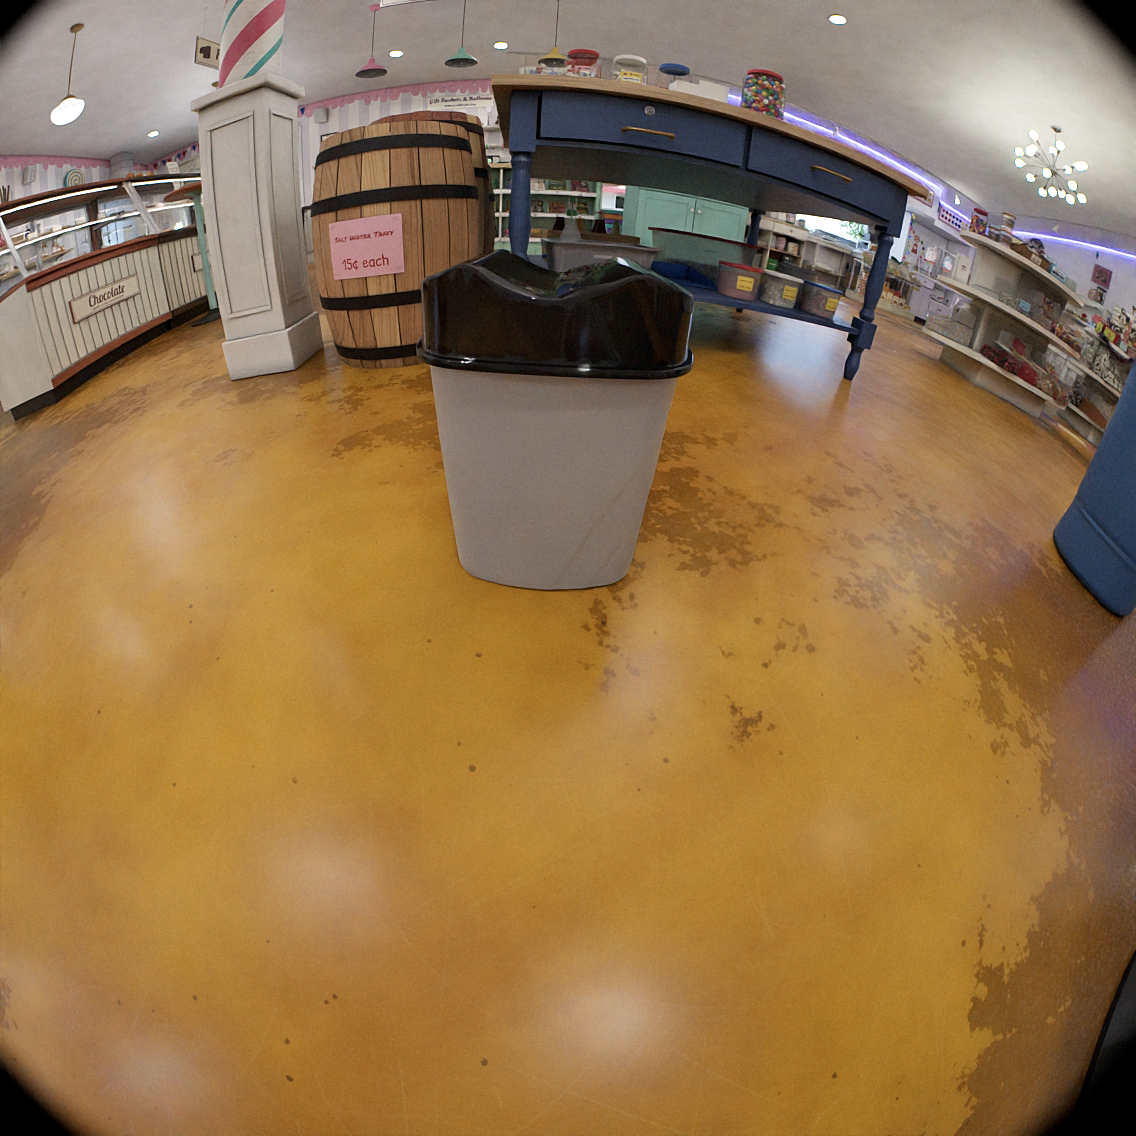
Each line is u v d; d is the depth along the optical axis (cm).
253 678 39.7
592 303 29.9
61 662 34.8
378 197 76.5
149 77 127.9
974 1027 11.2
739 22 190.9
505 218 335.3
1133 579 43.3
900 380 156.9
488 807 33.2
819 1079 13.4
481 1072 16.4
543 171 138.0
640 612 50.3
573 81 69.3
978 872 23.9
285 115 68.8
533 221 339.6
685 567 56.3
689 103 73.1
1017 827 26.0
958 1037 11.3
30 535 52.6
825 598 53.1
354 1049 16.2
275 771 32.8
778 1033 17.7
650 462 42.4
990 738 35.3
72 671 34.5
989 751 34.0
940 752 35.2
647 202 259.7
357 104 356.0
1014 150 177.2
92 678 34.7
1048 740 33.0
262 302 97.2
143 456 75.7
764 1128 10.8
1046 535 72.1
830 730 38.7
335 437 79.2
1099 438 212.3
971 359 212.0
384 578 52.1
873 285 111.5
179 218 392.9
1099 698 35.6
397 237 84.1
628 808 33.6
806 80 261.6
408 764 35.4
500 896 27.6
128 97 136.4
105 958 13.3
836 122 336.7
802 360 147.4
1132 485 40.5
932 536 65.9
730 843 30.9
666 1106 14.1
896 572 57.7
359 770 34.3
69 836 20.3
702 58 275.5
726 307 220.6
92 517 58.2
